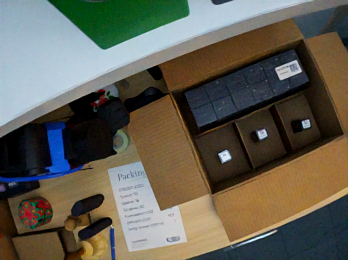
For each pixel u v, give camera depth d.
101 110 0.484
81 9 0.116
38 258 0.647
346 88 0.531
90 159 0.439
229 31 0.168
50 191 0.734
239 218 0.539
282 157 0.636
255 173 0.571
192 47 0.174
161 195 0.568
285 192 0.529
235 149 0.676
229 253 1.487
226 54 0.555
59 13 0.172
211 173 0.679
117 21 0.139
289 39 0.538
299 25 0.897
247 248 1.476
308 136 0.656
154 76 0.678
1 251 0.620
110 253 0.702
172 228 0.685
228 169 0.675
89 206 0.625
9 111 0.172
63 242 0.718
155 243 0.688
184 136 0.556
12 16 0.179
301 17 0.824
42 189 0.738
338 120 0.521
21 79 0.172
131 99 0.679
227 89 0.566
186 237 0.681
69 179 0.729
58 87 0.168
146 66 0.179
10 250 0.665
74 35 0.169
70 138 0.431
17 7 0.179
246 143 0.674
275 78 0.555
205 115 0.567
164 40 0.161
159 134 0.570
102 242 0.694
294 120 0.663
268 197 0.531
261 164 0.666
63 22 0.171
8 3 0.181
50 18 0.173
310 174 0.522
